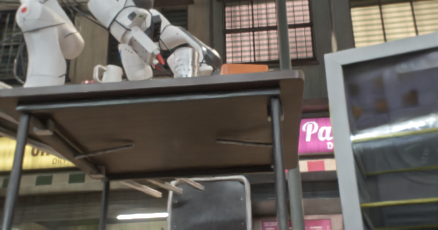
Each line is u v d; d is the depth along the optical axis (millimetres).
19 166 1235
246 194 2268
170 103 1256
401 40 1282
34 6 1574
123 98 1259
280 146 1176
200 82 1213
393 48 1281
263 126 1469
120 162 1754
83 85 1246
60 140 1468
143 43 1556
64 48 1687
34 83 1544
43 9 1585
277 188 1138
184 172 1858
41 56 1579
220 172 1842
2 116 1432
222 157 1727
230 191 2304
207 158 1734
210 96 1234
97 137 1525
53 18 1612
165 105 1319
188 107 1333
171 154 1687
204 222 2243
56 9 1725
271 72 1202
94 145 1589
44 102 1279
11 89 1263
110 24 1574
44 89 1253
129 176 1877
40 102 1280
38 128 1366
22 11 1570
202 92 1241
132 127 1456
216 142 1547
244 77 1205
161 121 1419
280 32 3292
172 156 1706
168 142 1579
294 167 1848
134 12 1559
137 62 2158
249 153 1693
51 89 1251
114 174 1884
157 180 2107
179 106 1326
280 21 3323
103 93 1246
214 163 1788
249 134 1527
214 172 1845
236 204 2262
